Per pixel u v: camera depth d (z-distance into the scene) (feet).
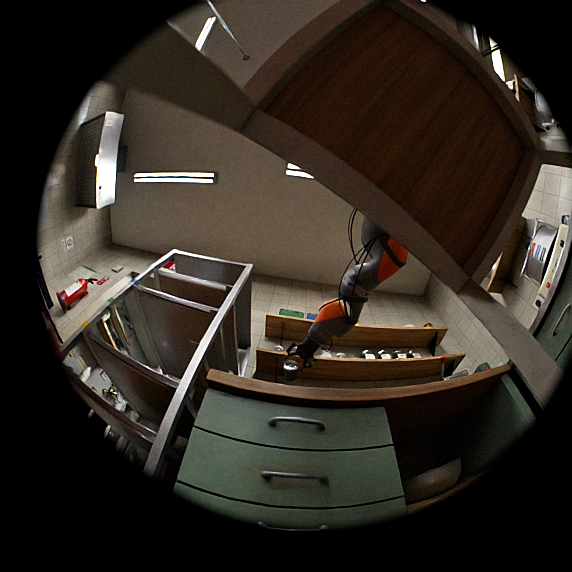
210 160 6.088
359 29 0.567
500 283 3.707
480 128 0.730
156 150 5.758
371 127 0.779
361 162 0.836
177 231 6.913
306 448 1.034
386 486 0.696
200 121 5.548
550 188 2.222
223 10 3.456
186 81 0.251
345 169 0.738
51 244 2.962
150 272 2.570
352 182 0.754
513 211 0.771
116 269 5.153
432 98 0.702
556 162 0.508
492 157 0.783
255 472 0.768
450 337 5.426
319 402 1.437
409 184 0.864
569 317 0.910
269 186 6.475
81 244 4.751
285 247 7.180
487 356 3.712
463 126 0.740
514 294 3.354
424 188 0.868
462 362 4.330
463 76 0.619
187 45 0.170
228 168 6.221
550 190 2.231
